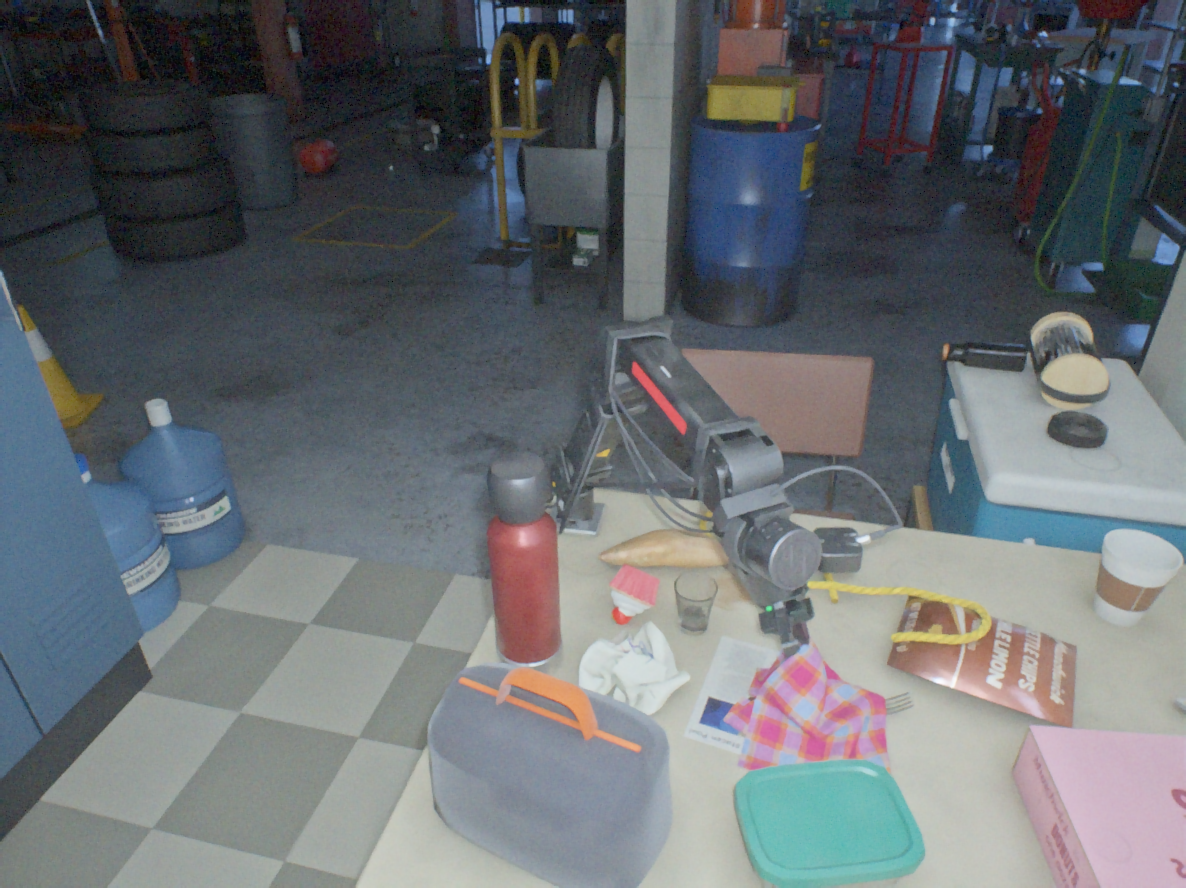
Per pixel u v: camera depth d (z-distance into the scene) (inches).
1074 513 53.49
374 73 488.47
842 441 67.87
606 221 150.92
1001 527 54.85
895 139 265.26
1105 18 170.83
